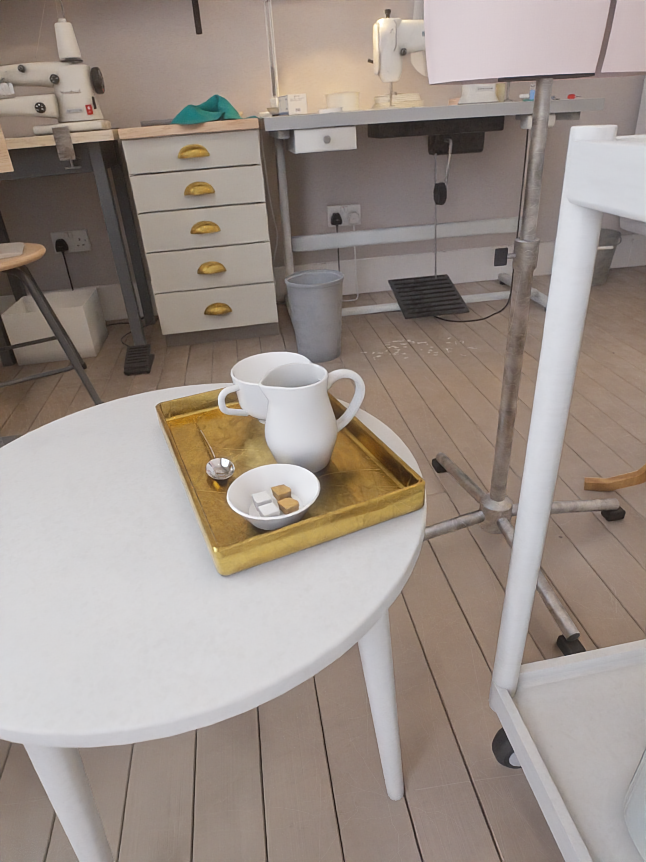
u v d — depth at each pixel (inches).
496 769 28.24
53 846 26.23
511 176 97.59
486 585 39.26
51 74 65.95
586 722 25.05
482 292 99.61
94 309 85.37
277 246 97.34
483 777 27.94
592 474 49.95
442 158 94.36
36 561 19.08
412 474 20.32
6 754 30.41
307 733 30.60
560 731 24.77
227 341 85.45
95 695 14.40
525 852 24.90
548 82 27.41
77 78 66.49
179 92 83.75
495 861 24.68
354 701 32.12
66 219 89.90
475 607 37.60
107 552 19.29
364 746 29.76
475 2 22.97
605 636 34.84
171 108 84.62
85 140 67.66
